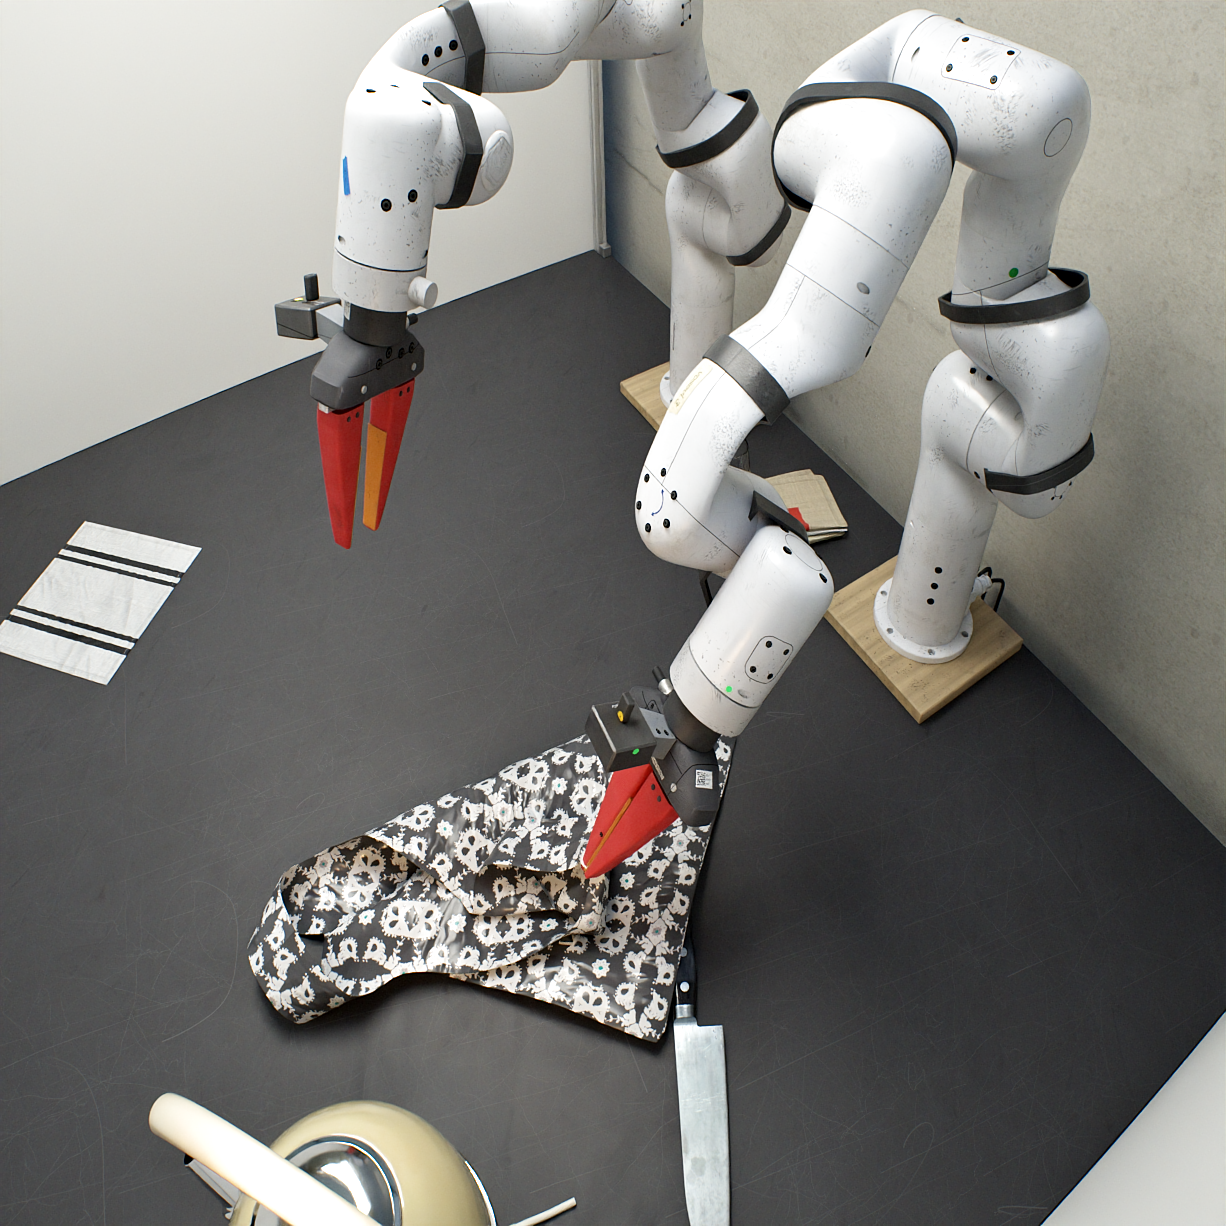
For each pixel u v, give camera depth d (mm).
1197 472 848
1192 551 881
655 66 980
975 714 1017
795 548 657
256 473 1305
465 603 1135
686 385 654
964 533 934
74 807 949
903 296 1147
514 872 871
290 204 1342
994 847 911
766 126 1031
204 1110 497
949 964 835
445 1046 795
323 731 1014
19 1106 750
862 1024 802
